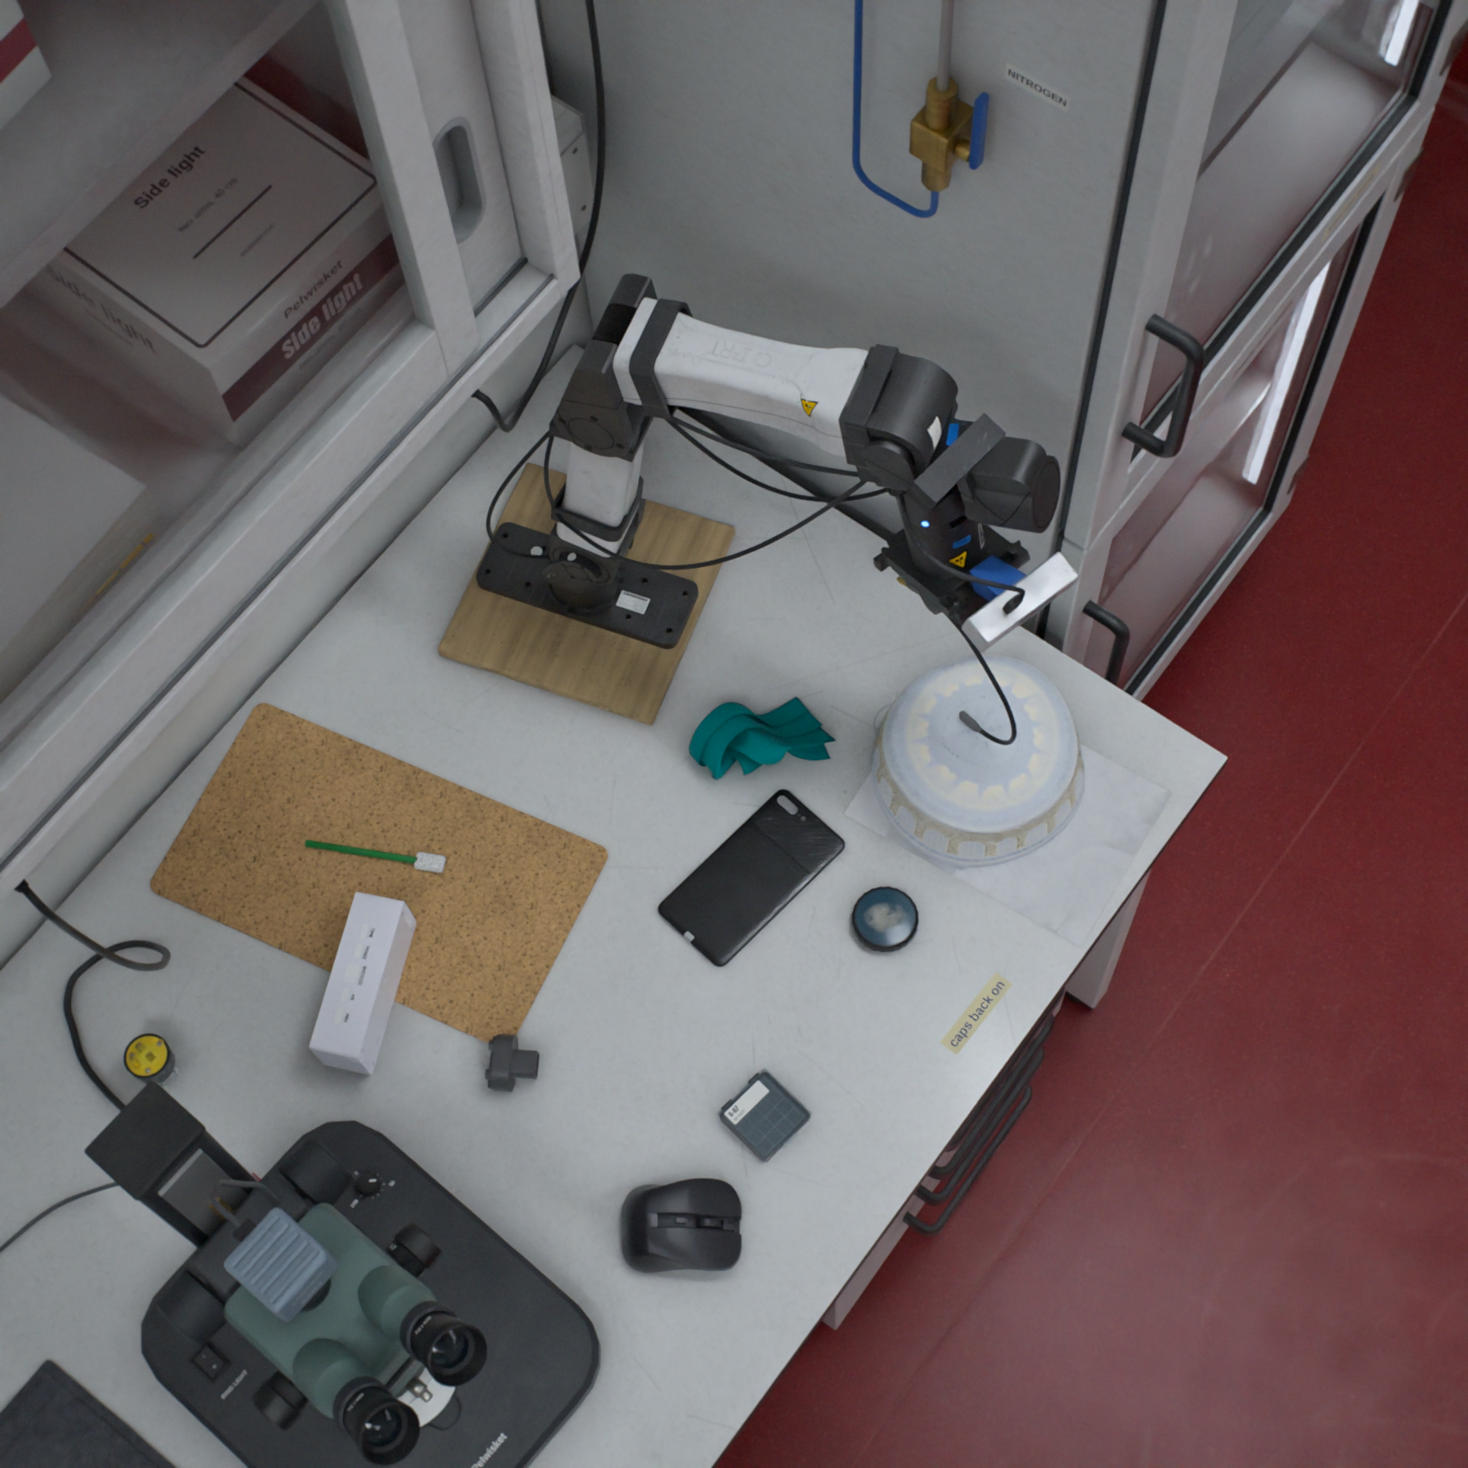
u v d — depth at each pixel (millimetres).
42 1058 1962
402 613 2126
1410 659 2892
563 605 2088
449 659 2105
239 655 2046
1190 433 2063
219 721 2085
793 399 1629
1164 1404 2531
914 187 1698
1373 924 2750
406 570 2145
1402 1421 2514
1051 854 2003
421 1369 1665
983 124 1543
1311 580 2943
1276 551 2962
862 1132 1909
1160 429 1955
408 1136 1922
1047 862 2000
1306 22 1860
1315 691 2878
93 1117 1939
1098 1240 2607
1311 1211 2612
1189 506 2828
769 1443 2530
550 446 1806
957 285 1766
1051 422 1836
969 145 1573
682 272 2041
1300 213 2086
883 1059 1934
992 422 1641
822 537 2142
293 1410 1588
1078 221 1600
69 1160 1924
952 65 1553
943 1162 2456
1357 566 2949
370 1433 1470
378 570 2146
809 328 1972
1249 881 2778
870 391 1613
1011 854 1989
